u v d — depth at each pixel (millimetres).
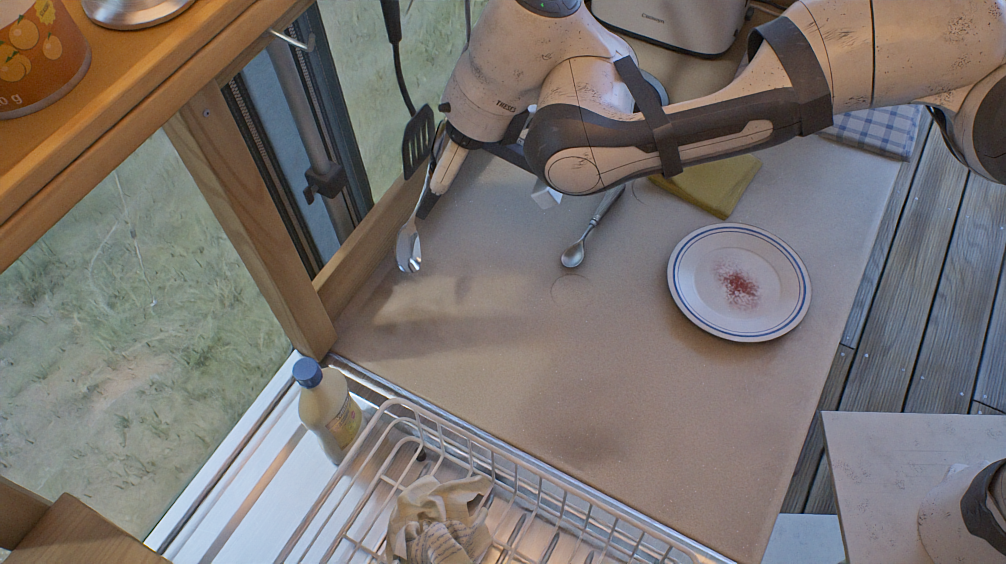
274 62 767
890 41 603
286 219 953
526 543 854
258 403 939
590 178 679
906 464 995
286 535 864
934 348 1917
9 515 592
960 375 1874
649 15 1264
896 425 1025
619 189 1108
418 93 3143
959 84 619
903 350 1917
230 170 664
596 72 692
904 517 956
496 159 1173
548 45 676
